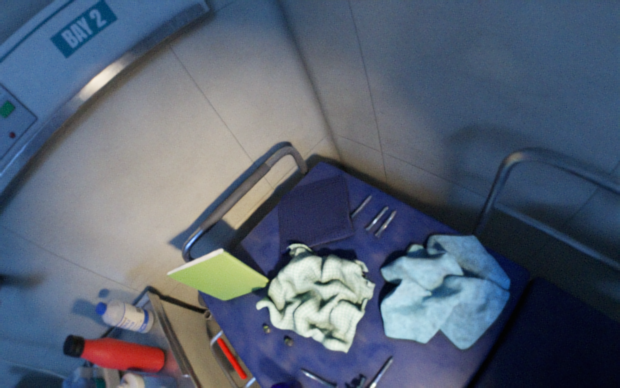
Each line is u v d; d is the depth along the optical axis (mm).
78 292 569
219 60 606
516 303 399
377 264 550
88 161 487
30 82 316
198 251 833
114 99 476
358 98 739
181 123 615
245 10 583
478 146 539
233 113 708
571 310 342
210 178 750
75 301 570
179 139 630
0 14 247
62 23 313
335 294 503
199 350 642
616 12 176
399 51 506
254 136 795
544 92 335
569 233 475
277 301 536
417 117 624
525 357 336
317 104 919
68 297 550
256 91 726
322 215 667
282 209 730
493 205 439
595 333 299
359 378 421
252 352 517
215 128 690
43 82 333
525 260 678
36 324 494
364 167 1053
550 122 361
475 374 359
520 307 396
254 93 724
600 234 401
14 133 324
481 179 606
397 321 449
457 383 358
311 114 921
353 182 712
